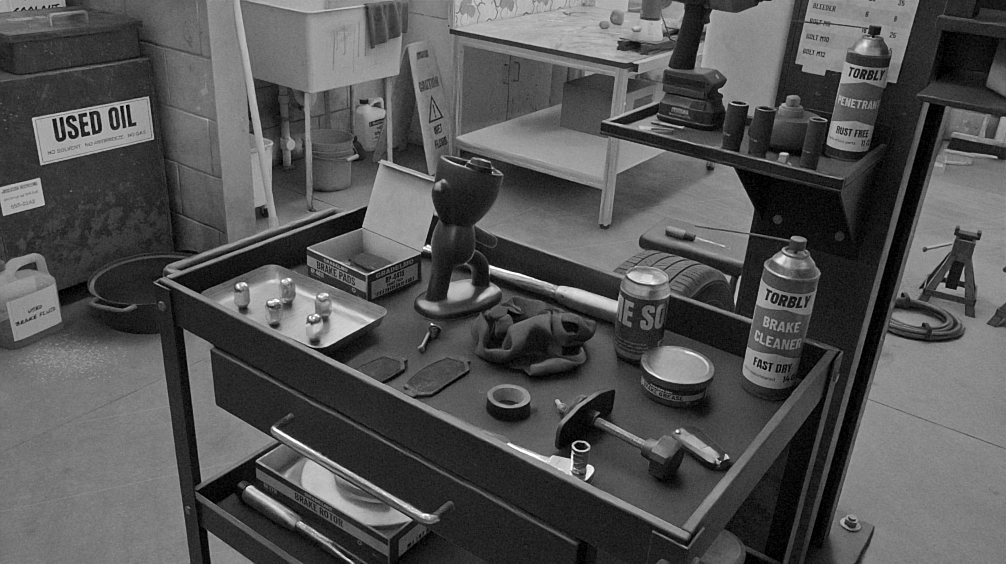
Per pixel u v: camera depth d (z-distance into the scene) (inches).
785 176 52.49
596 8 188.32
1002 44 52.39
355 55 146.56
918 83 55.50
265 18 141.25
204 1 107.65
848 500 89.51
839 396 65.66
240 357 44.97
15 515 80.64
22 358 104.46
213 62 110.57
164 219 124.35
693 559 32.07
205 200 121.45
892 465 95.30
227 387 46.40
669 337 49.21
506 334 45.63
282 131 167.55
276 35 141.21
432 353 46.15
